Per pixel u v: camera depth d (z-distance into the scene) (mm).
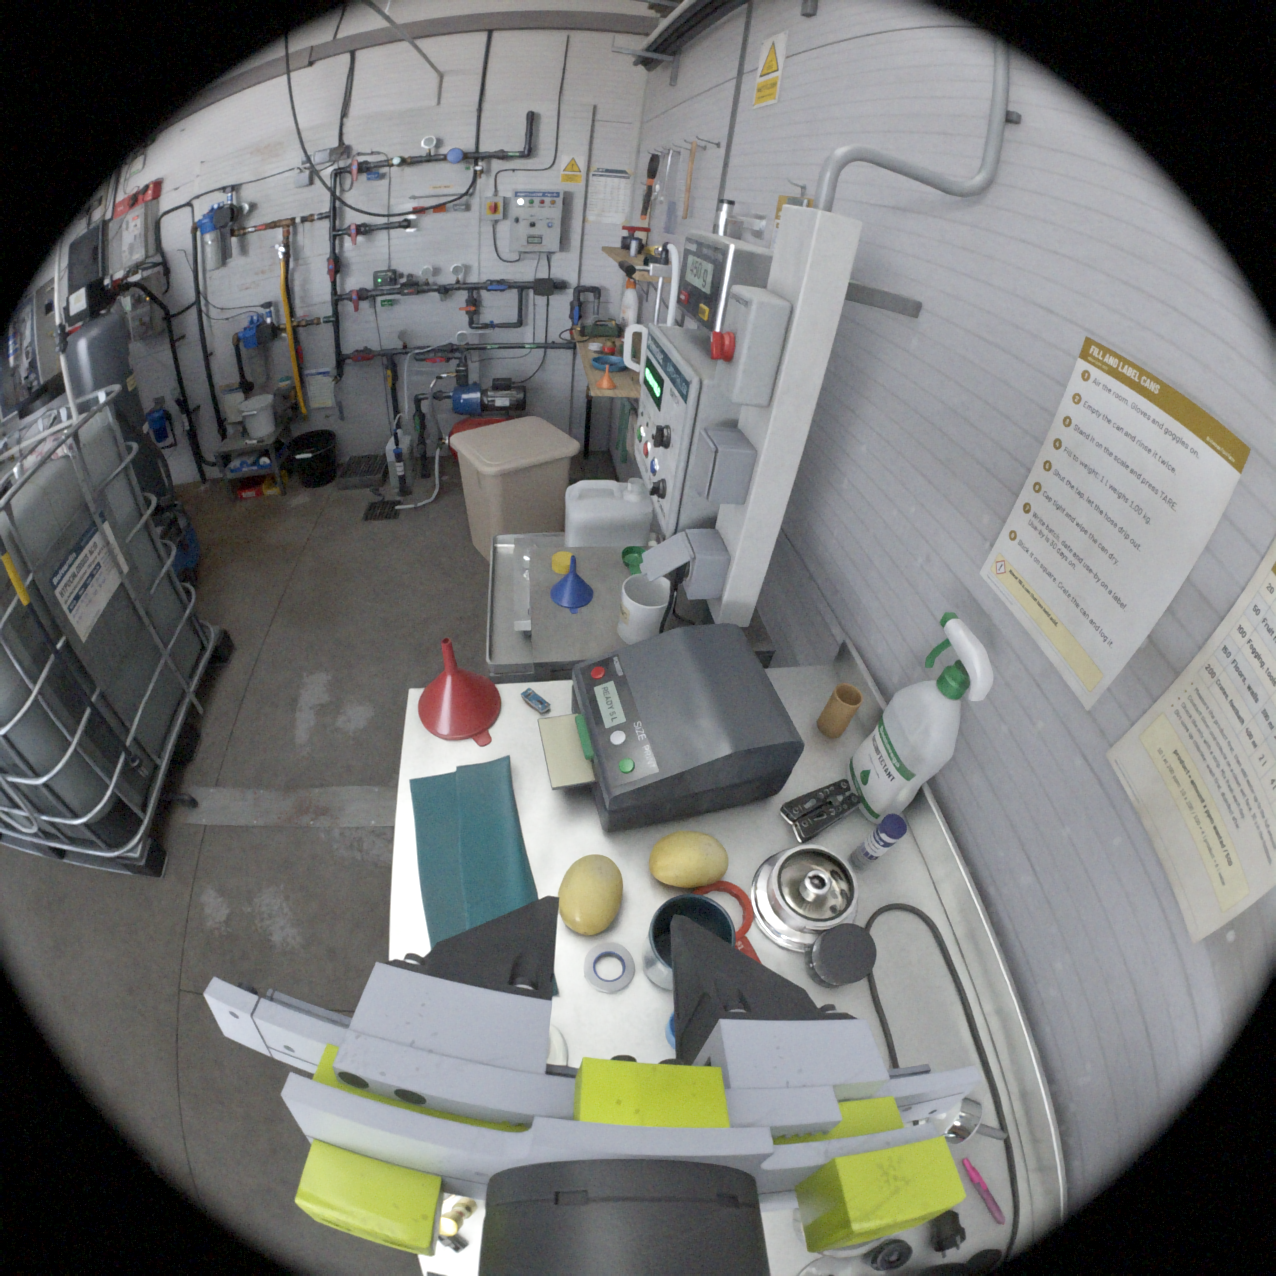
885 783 621
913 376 631
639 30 1425
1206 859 267
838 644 894
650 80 1657
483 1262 54
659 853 565
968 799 591
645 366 860
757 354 501
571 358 2741
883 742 624
